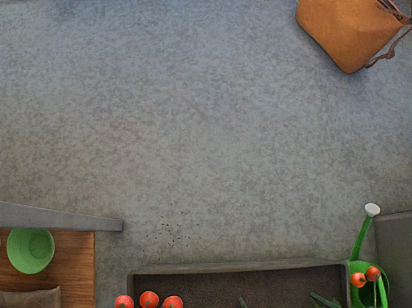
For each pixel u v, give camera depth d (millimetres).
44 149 1074
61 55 1160
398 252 861
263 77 1142
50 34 1183
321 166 1068
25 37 1181
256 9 1211
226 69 1147
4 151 1071
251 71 1147
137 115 1105
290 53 1166
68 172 1056
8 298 638
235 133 1092
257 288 799
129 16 1200
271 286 800
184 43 1171
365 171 1065
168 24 1191
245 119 1104
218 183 1053
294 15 1207
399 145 1088
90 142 1081
